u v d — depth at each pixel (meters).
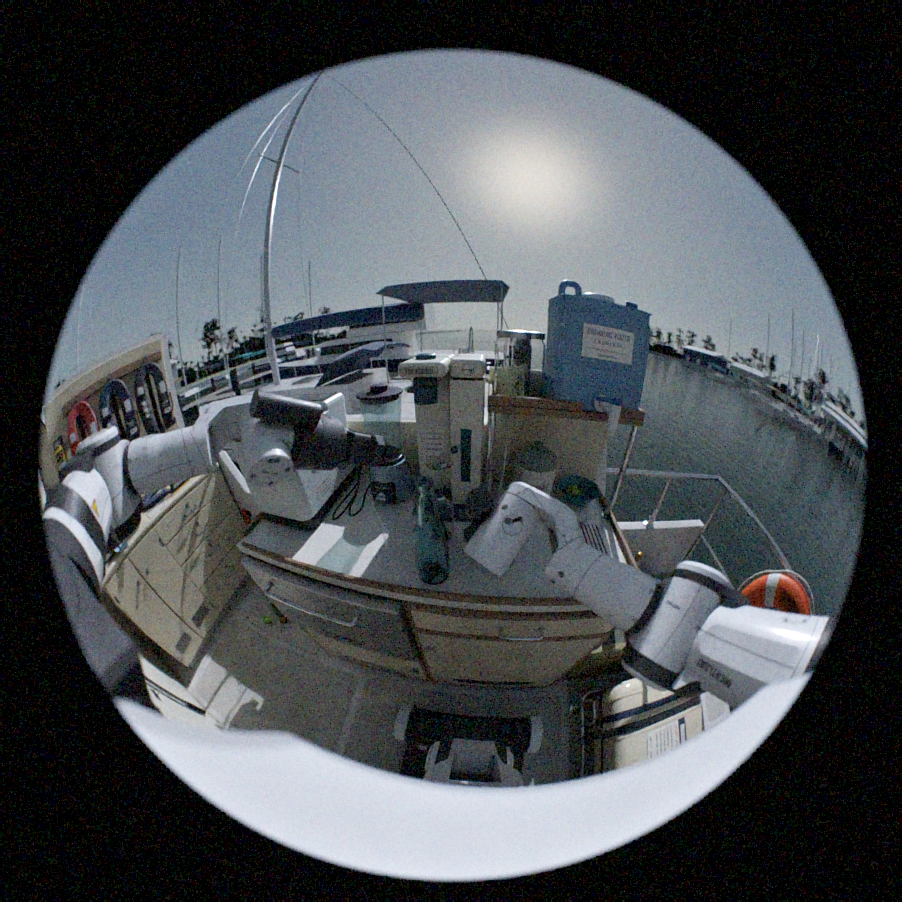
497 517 0.321
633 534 0.965
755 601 0.345
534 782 0.430
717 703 0.329
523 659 0.620
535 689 0.880
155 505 0.704
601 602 0.222
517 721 0.636
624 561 0.530
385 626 0.544
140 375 0.608
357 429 0.847
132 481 0.127
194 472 0.204
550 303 0.528
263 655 0.909
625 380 0.491
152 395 0.753
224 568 1.101
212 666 0.700
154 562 0.585
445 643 0.599
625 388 0.499
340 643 0.790
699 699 0.345
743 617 0.084
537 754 0.568
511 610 0.474
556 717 0.725
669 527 0.935
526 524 0.313
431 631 0.561
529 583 0.511
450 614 0.497
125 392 0.515
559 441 0.767
